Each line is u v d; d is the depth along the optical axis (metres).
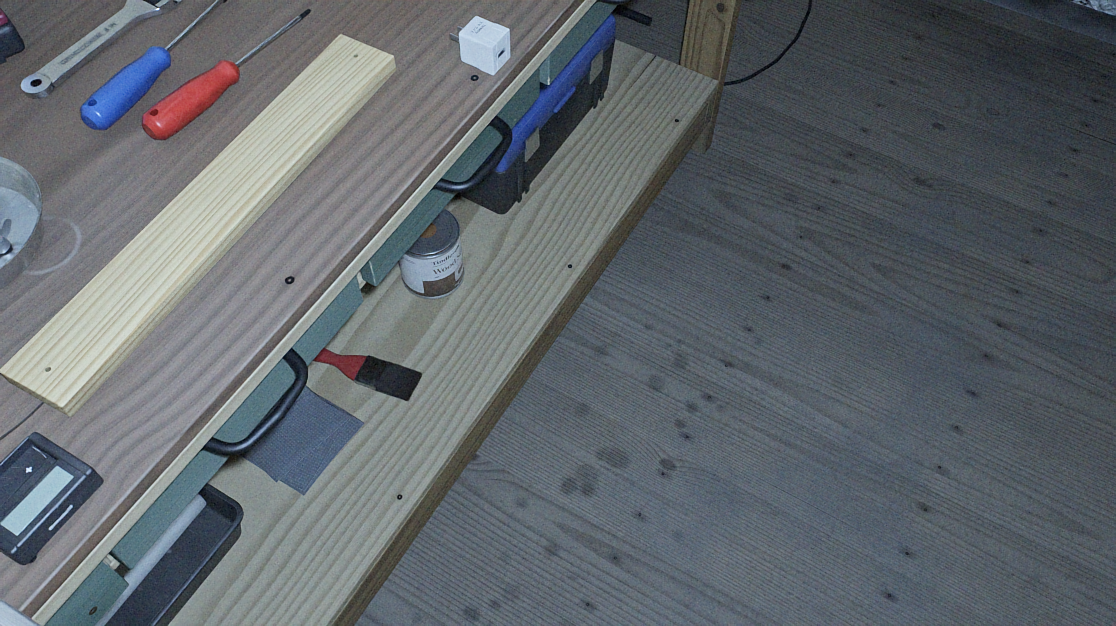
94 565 0.722
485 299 1.644
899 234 2.004
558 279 1.669
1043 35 2.341
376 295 1.647
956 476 1.707
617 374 1.814
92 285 0.797
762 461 1.719
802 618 1.568
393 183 0.886
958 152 2.131
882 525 1.656
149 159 0.899
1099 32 2.340
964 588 1.598
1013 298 1.918
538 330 1.612
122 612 1.347
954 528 1.655
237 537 1.397
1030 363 1.836
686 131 1.892
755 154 2.123
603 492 1.683
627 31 2.340
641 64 1.966
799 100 2.216
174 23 1.002
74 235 0.849
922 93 2.231
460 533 1.640
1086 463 1.724
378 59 0.948
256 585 1.372
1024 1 2.402
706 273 1.945
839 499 1.681
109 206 0.868
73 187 0.879
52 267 0.830
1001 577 1.609
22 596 0.676
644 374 1.814
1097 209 2.045
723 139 2.147
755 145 2.138
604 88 1.883
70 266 0.831
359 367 1.551
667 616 1.567
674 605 1.577
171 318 0.803
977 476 1.708
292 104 0.913
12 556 0.671
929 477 1.705
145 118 0.892
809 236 1.999
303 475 1.458
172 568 1.382
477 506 1.667
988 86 2.244
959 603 1.584
